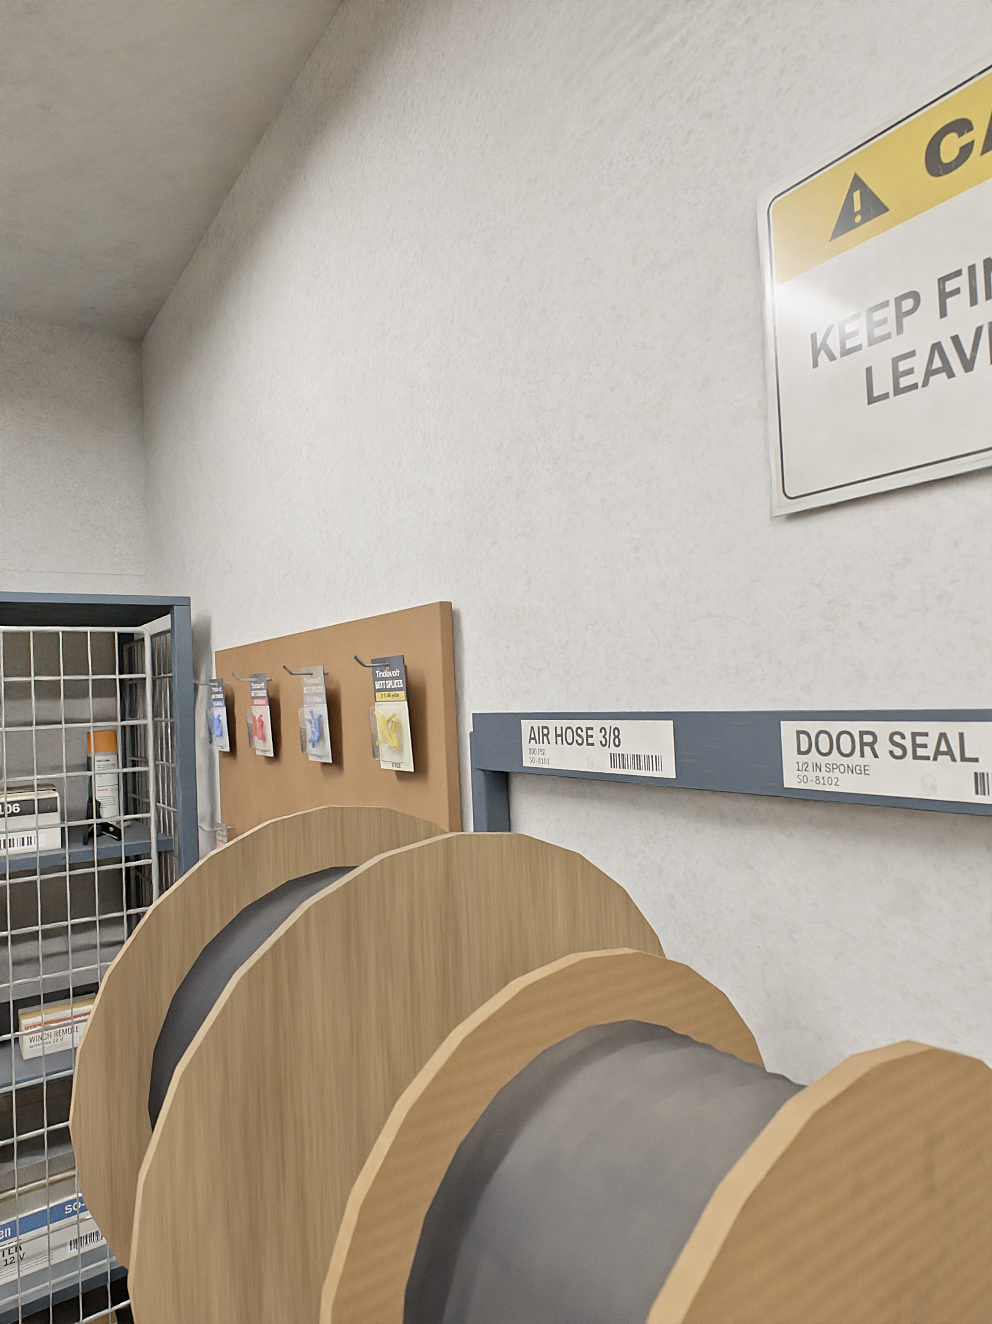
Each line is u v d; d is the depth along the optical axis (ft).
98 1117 1.919
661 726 2.176
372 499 3.800
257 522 5.081
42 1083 5.296
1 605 5.271
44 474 7.039
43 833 5.540
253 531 5.144
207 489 5.931
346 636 3.875
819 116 1.904
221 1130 1.440
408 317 3.491
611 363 2.485
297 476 4.536
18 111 4.583
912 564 1.748
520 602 2.885
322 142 4.173
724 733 2.008
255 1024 1.482
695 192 2.207
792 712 1.850
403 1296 1.192
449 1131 1.247
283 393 4.681
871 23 1.797
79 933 7.020
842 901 1.897
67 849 5.273
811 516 1.942
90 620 6.397
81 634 7.140
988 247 1.586
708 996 1.580
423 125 3.357
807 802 1.966
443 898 1.713
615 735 2.321
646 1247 0.983
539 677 2.805
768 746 1.905
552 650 2.745
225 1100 1.446
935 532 1.707
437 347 3.304
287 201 4.573
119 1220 1.933
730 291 2.120
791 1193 0.882
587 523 2.589
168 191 5.356
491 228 2.982
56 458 7.097
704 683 2.217
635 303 2.398
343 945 1.584
